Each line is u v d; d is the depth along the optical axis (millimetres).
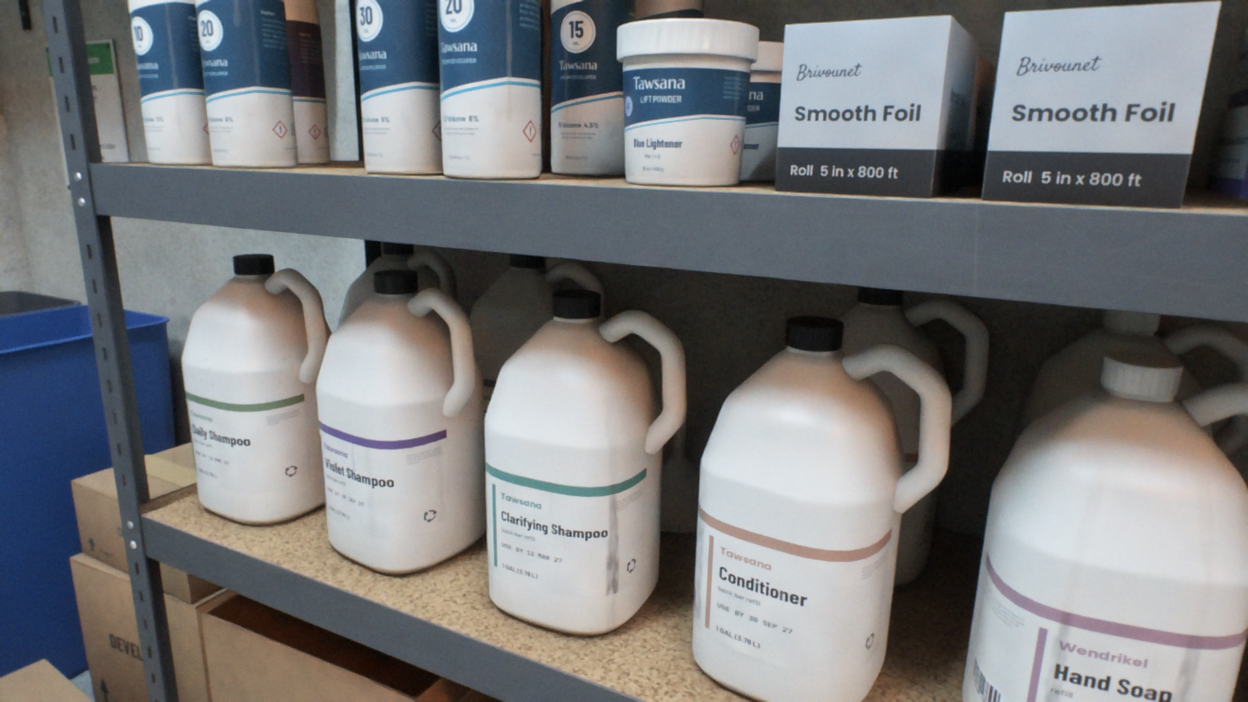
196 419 893
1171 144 425
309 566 820
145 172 780
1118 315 688
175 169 757
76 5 821
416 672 1269
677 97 552
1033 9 792
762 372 610
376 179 641
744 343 1014
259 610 1052
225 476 888
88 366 1357
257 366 852
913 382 570
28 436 1292
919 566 797
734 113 567
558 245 573
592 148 736
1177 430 488
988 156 466
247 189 716
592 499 667
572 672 662
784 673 602
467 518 839
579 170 743
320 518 924
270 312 871
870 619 597
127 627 1233
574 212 561
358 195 654
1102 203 445
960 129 554
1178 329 687
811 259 489
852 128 499
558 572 690
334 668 880
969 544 891
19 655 1336
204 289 1508
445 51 609
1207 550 466
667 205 526
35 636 1354
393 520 780
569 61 722
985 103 711
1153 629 479
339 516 815
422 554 800
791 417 576
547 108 878
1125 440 492
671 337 671
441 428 788
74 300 1632
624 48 566
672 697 634
